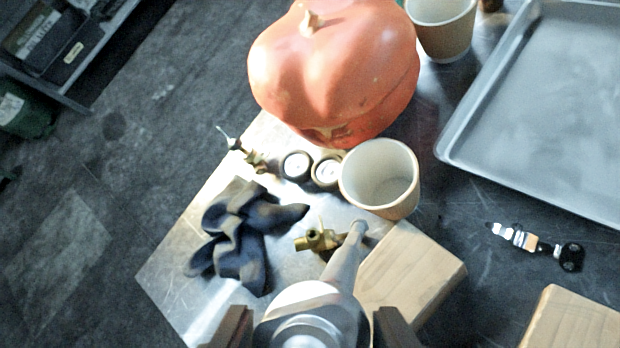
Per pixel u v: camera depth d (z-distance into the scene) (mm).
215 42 2349
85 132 2573
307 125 511
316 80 472
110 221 2104
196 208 722
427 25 527
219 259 595
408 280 425
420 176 559
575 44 538
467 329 458
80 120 2662
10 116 2543
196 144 2055
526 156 506
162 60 2521
